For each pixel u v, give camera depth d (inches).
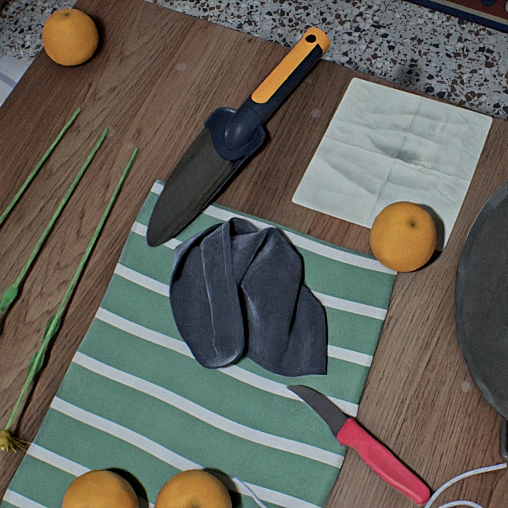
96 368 29.98
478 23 76.67
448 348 30.56
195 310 31.06
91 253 32.54
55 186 34.12
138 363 30.14
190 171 34.07
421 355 30.43
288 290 30.60
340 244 32.74
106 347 30.38
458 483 28.06
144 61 37.46
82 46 35.84
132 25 38.57
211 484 25.99
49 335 29.95
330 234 32.96
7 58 47.15
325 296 31.53
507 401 29.37
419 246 30.24
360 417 29.26
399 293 31.68
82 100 36.38
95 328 30.78
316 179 34.21
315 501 27.63
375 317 31.06
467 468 28.32
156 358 30.27
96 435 28.72
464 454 28.57
